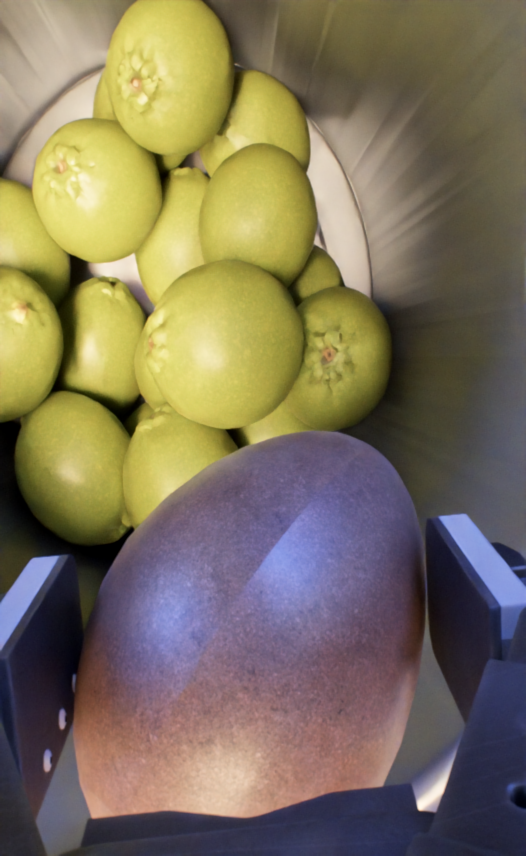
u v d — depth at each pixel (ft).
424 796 0.488
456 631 0.383
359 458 0.450
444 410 0.906
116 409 1.324
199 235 1.163
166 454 1.105
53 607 0.389
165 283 1.297
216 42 1.099
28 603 0.368
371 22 0.975
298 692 0.356
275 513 0.395
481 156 0.827
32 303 1.104
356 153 1.353
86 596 1.055
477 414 0.791
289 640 0.360
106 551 1.279
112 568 0.425
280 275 1.142
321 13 1.077
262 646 0.357
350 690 0.369
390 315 1.334
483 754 0.199
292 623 0.364
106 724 0.370
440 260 1.024
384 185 1.264
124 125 1.112
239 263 1.030
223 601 0.365
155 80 1.050
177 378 0.994
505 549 0.414
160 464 1.102
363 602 0.386
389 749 0.398
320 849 0.202
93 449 1.157
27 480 1.165
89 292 1.284
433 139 0.967
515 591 0.333
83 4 1.191
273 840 0.206
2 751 0.219
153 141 1.113
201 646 0.357
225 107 1.152
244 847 0.205
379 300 1.440
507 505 0.637
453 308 0.957
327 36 1.122
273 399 1.041
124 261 1.454
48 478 1.147
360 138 1.287
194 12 1.082
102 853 0.208
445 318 0.989
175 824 0.221
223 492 0.410
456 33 0.791
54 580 0.394
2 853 0.180
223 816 0.222
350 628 0.376
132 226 1.173
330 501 0.409
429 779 0.490
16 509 1.208
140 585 0.386
